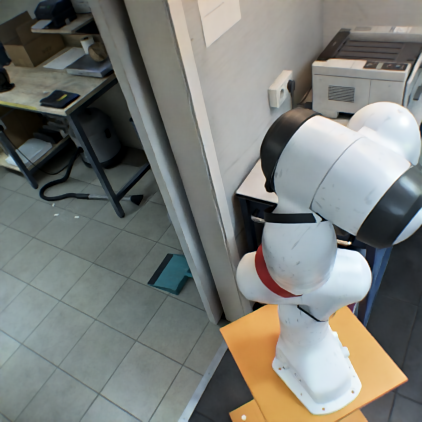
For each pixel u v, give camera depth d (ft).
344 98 4.971
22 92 7.840
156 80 3.560
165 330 6.732
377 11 5.524
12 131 10.686
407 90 4.498
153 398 5.956
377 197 1.404
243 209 4.814
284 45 5.003
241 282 2.495
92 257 8.292
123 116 10.208
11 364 6.856
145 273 7.704
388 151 1.513
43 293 7.856
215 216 4.616
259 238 5.926
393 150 1.607
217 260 5.345
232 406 5.653
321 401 2.932
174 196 4.576
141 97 3.703
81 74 7.714
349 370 2.934
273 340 3.418
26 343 7.101
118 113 10.228
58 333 7.117
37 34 8.557
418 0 5.188
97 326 7.059
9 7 9.512
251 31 4.197
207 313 6.417
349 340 3.288
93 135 9.641
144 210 9.020
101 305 7.368
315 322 2.584
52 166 11.105
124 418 5.832
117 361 6.502
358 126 1.700
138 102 3.685
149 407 5.874
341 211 1.488
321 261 1.679
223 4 3.617
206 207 4.581
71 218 9.330
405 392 5.342
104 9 3.104
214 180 4.225
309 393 2.984
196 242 5.292
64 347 6.887
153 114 3.908
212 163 4.099
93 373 6.435
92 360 6.604
